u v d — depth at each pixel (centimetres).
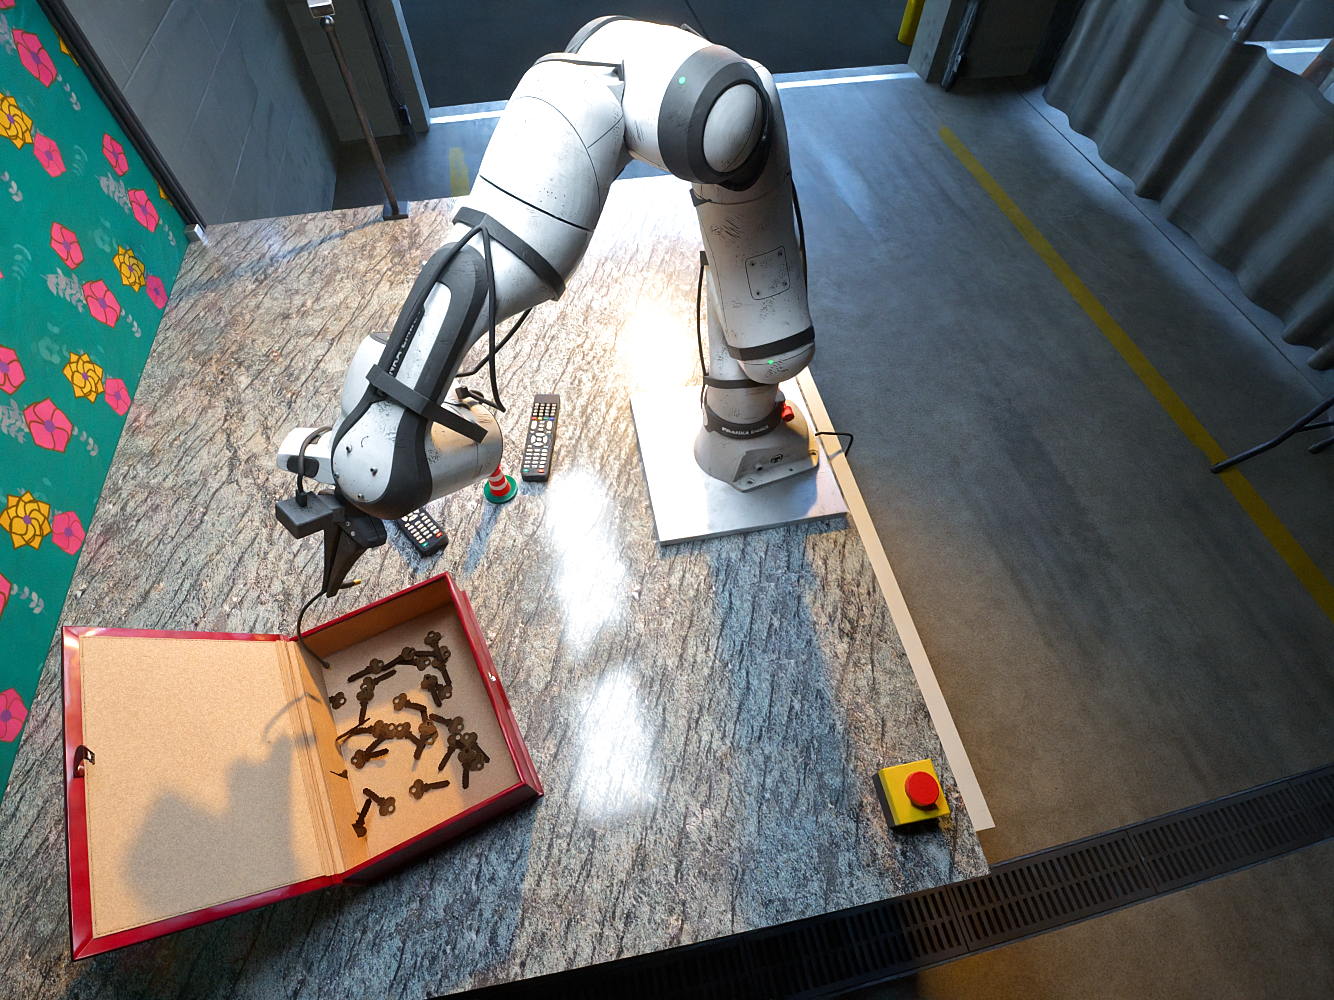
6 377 94.0
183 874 60.4
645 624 98.0
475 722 89.1
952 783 85.9
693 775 86.4
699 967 139.8
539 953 75.4
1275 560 195.2
